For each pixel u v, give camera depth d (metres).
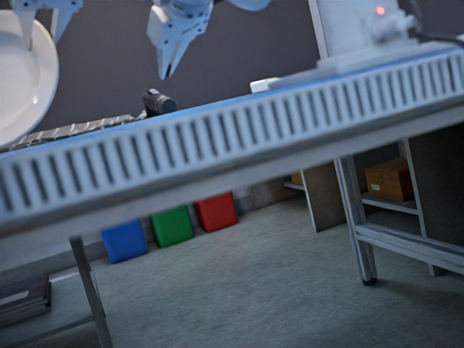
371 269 1.899
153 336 1.898
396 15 0.586
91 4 1.529
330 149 0.553
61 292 1.969
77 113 1.535
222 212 3.221
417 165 1.791
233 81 1.710
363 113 0.523
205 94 1.677
